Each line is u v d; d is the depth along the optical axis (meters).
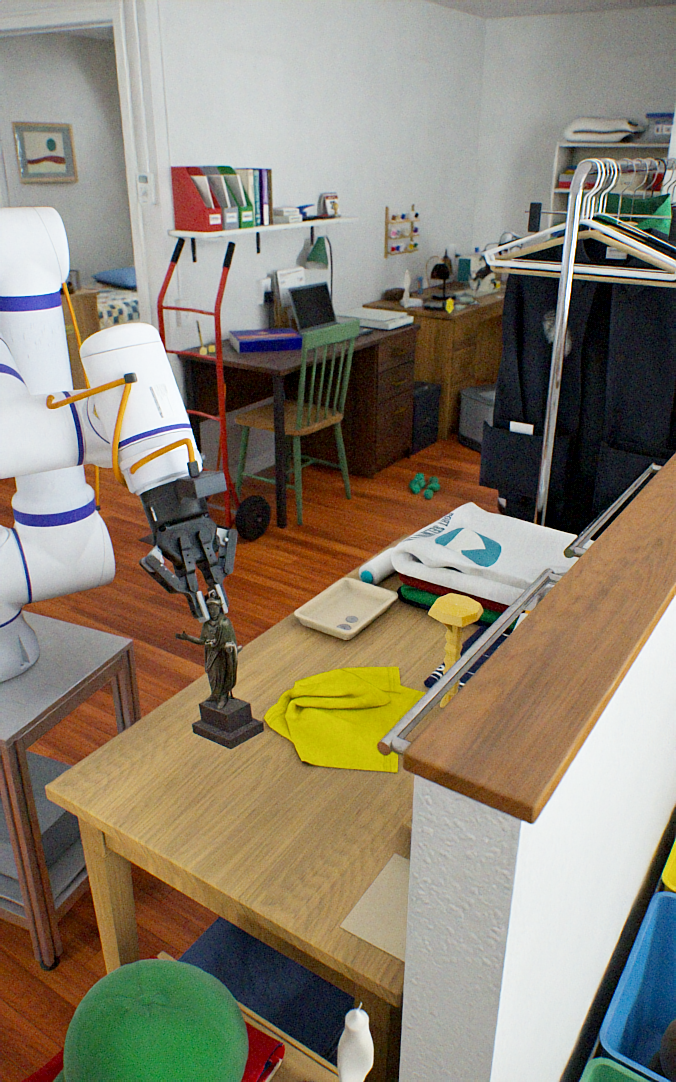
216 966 1.348
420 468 4.535
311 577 3.371
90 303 4.667
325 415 3.822
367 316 4.294
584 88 5.242
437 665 1.452
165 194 3.497
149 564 0.994
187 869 1.039
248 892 1.005
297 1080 0.921
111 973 0.896
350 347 3.785
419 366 4.897
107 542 1.707
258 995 1.312
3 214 1.439
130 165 3.488
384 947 0.936
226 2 3.535
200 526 1.043
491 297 5.215
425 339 4.816
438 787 0.723
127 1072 0.797
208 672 1.046
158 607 3.140
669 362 1.819
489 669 0.842
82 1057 0.818
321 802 1.145
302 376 3.557
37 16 3.491
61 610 3.113
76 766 1.207
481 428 4.717
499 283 5.541
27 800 1.584
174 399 1.020
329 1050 1.214
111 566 1.719
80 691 1.677
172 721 1.304
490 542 1.671
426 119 5.083
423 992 0.830
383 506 4.048
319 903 0.991
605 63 5.130
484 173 5.766
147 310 3.713
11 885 1.768
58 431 1.060
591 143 5.049
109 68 6.728
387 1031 0.967
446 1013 0.822
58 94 6.402
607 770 0.974
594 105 5.243
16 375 1.128
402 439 4.532
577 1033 1.298
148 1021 0.828
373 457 4.326
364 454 4.342
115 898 1.250
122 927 1.282
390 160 4.857
